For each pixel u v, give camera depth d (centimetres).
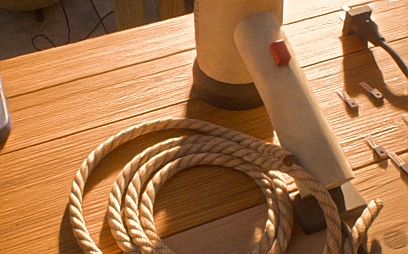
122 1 181.1
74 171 46.0
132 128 48.0
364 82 53.1
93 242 40.3
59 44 204.4
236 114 50.5
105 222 42.3
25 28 212.1
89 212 43.0
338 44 57.6
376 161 46.2
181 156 46.5
